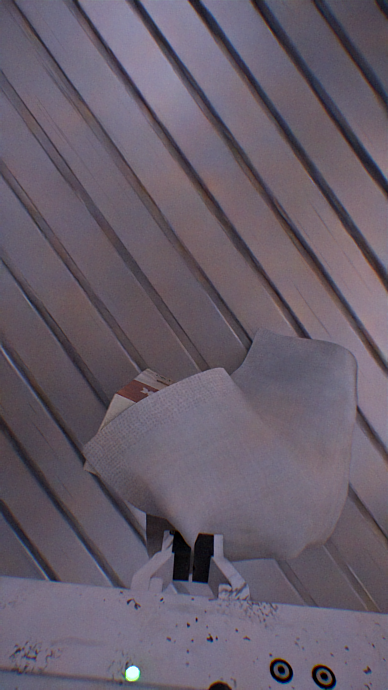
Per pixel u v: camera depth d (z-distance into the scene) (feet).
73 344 1.409
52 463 1.422
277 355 1.347
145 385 1.043
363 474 1.424
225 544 0.801
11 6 1.412
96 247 1.399
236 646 0.548
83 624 0.560
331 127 1.387
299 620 0.586
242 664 0.527
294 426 0.968
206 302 1.405
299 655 0.542
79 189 1.432
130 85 1.421
